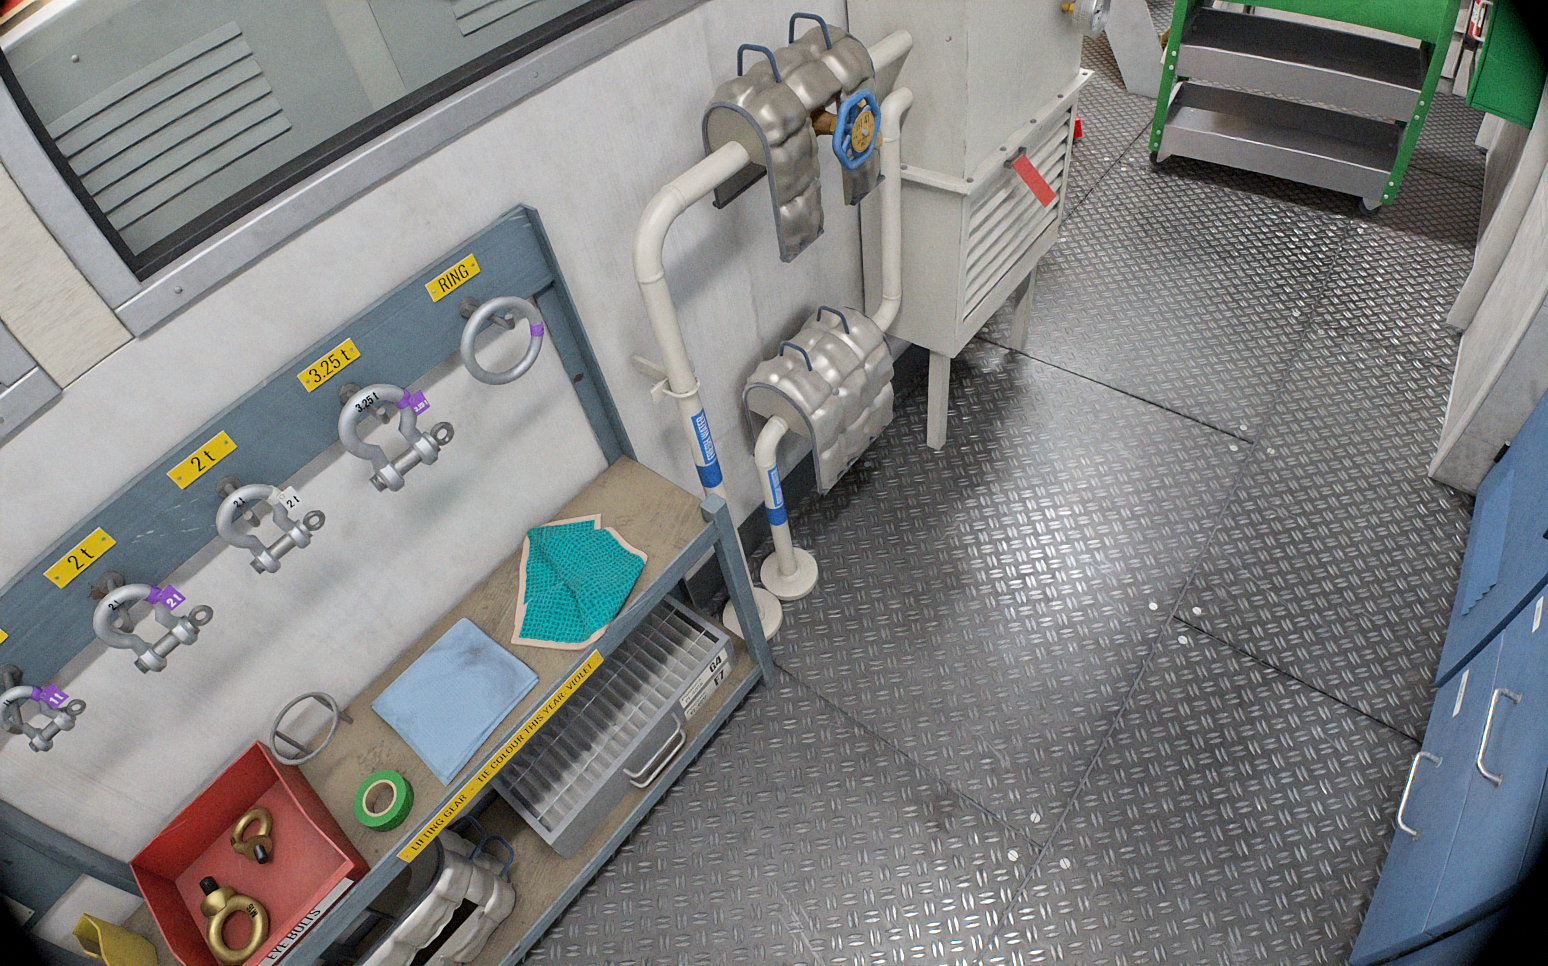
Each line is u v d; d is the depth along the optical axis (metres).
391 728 0.860
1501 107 1.524
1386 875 0.900
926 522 1.544
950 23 0.993
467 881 0.962
